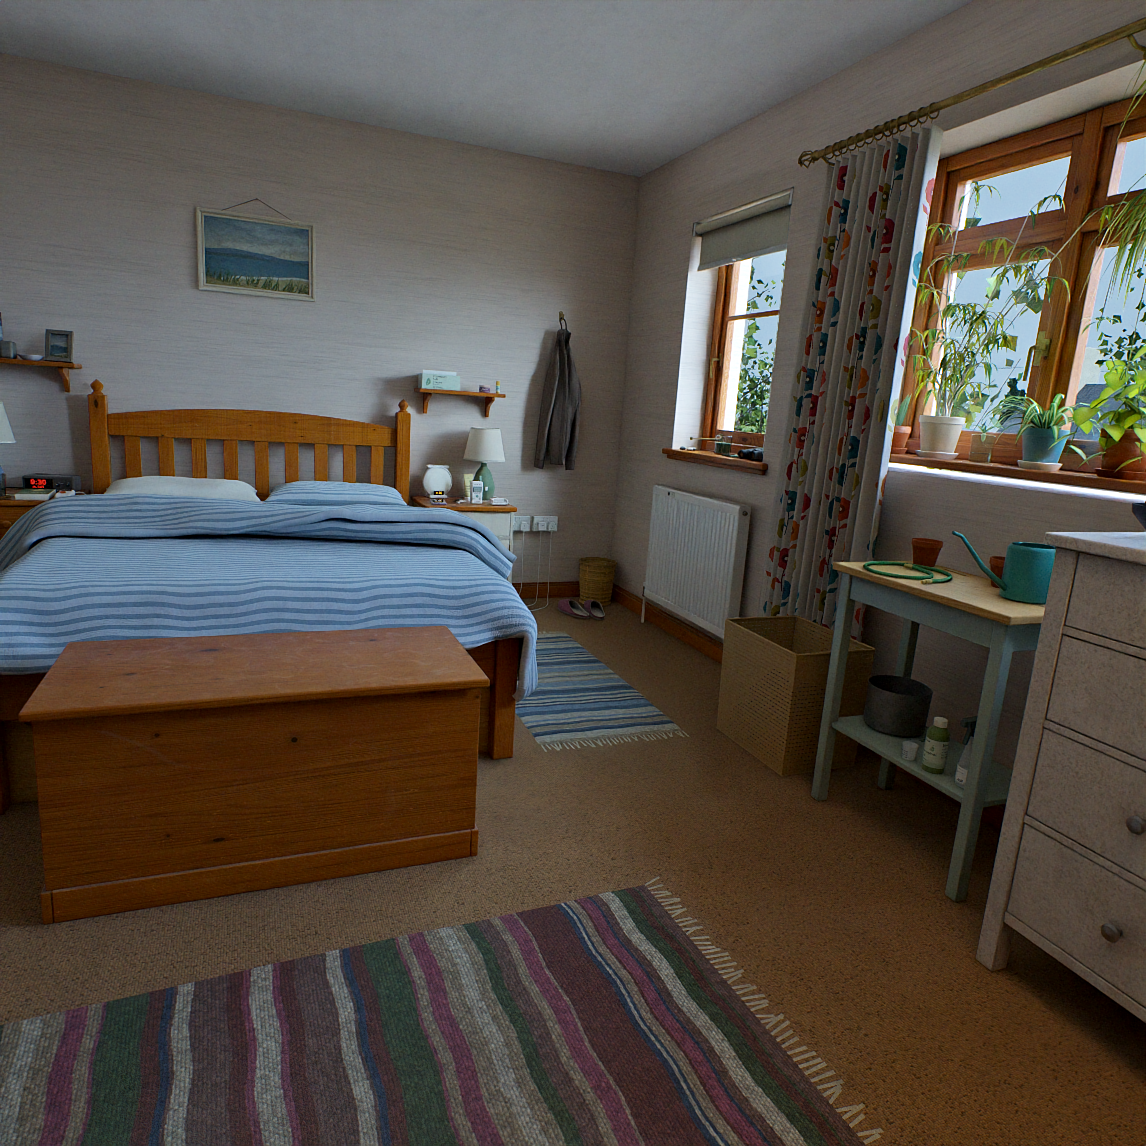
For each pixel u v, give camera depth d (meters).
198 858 1.747
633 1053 1.419
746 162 3.447
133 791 1.665
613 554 4.799
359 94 3.444
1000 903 1.679
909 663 2.435
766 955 1.708
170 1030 1.401
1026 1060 1.470
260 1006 1.468
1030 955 1.767
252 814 1.771
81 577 2.127
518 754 2.598
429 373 4.094
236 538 2.812
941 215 2.726
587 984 1.581
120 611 2.059
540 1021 1.478
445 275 4.109
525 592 4.653
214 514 2.734
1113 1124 1.345
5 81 3.281
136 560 2.373
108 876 1.683
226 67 3.247
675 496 3.890
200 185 3.618
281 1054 1.367
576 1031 1.460
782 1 2.439
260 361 3.870
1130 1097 1.402
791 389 3.017
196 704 1.646
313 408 4.009
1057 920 1.563
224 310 3.764
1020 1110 1.360
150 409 3.738
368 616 2.296
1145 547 1.424
